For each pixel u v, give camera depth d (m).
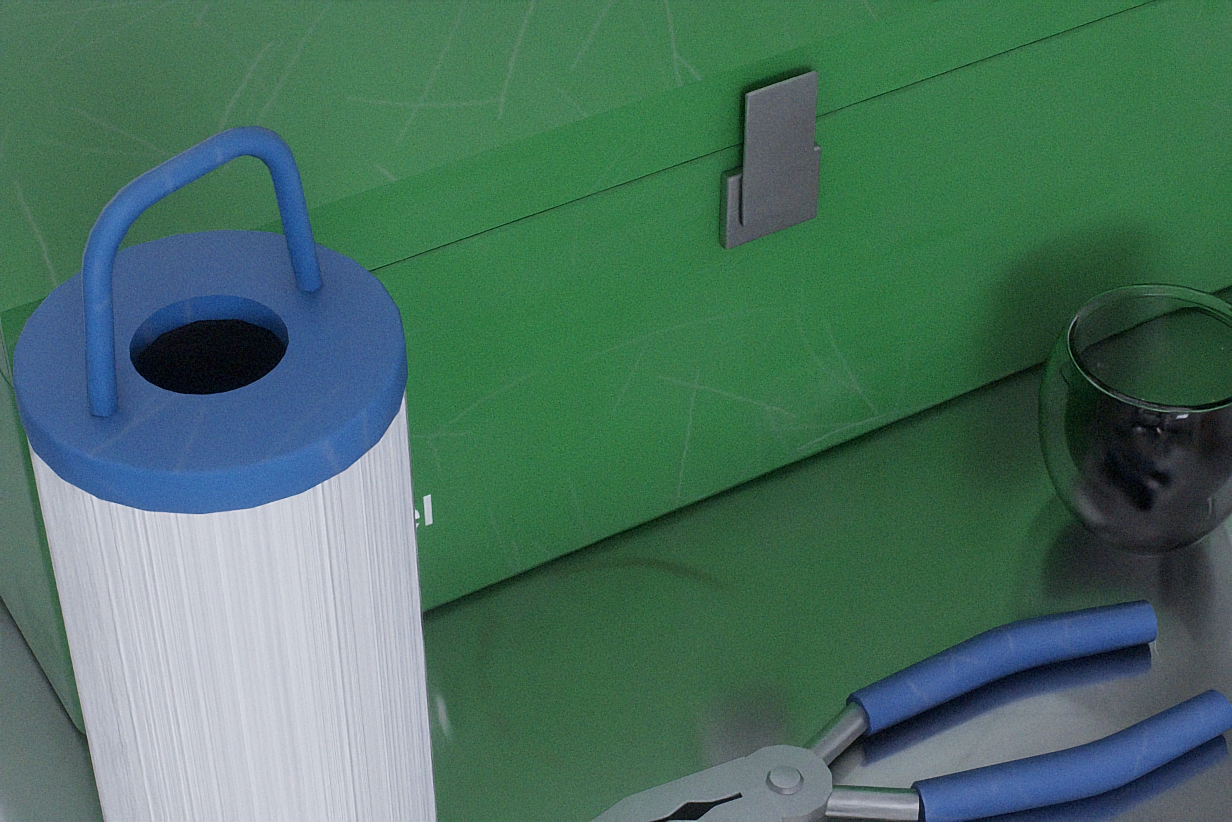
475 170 0.640
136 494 0.402
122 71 0.629
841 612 0.726
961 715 0.697
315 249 0.428
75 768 0.683
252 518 0.409
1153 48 0.748
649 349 0.710
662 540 0.749
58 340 0.423
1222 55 0.766
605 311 0.692
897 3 0.687
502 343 0.679
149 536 0.410
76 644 0.443
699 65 0.664
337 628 0.431
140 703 0.437
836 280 0.734
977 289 0.769
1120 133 0.762
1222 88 0.775
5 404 0.622
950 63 0.707
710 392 0.733
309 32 0.642
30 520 0.645
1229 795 0.675
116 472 0.400
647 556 0.744
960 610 0.727
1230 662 0.711
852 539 0.749
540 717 0.697
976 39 0.707
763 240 0.708
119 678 0.437
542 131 0.644
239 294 0.432
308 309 0.429
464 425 0.689
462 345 0.672
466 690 0.704
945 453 0.778
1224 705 0.684
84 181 0.609
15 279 0.594
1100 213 0.779
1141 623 0.708
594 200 0.667
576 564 0.742
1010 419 0.790
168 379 0.438
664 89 0.658
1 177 0.605
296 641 0.429
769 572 0.739
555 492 0.723
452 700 0.701
